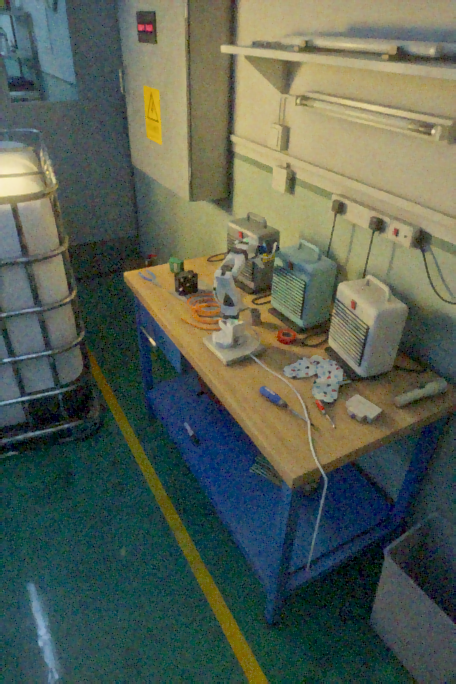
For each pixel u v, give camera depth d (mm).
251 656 1500
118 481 2060
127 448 2220
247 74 1887
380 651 1520
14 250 1689
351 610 1626
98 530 1860
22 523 1877
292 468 1099
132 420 2376
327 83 1519
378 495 1765
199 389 2250
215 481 1802
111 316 3201
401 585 1339
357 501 1740
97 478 2071
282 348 1504
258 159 1978
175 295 1769
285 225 1932
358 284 1363
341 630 1571
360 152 1473
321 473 1127
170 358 1756
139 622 1578
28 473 2084
